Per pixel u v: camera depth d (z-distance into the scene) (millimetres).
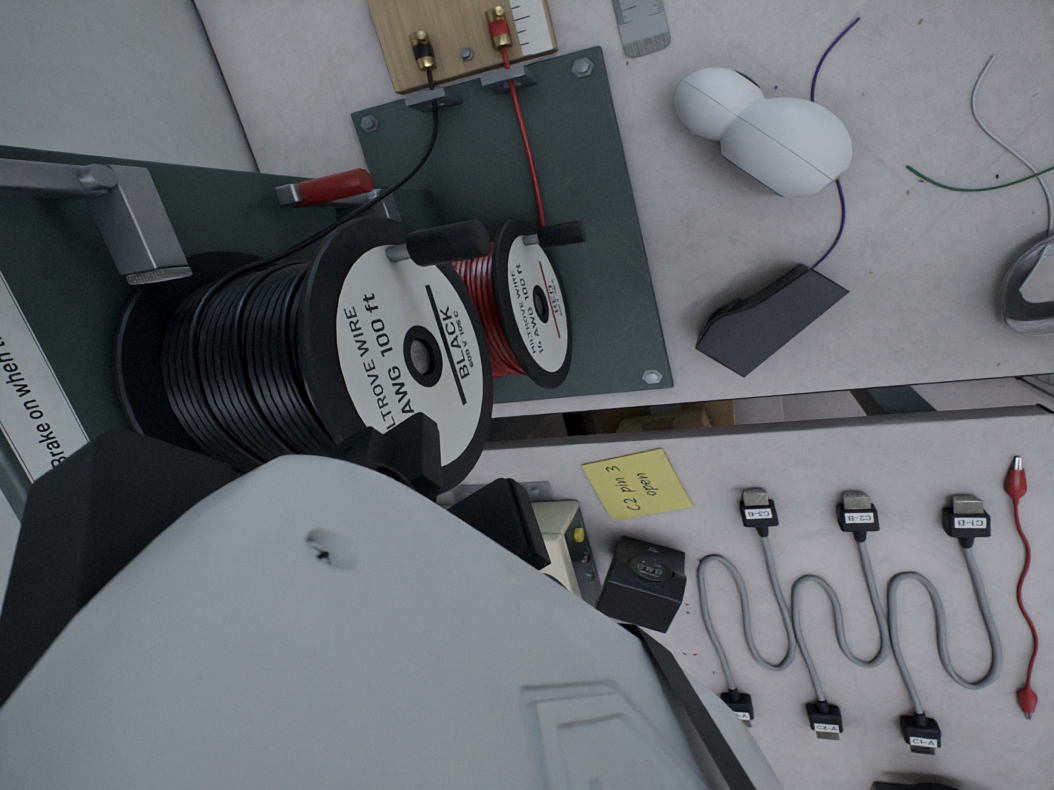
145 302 244
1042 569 507
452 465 282
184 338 244
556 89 469
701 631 622
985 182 423
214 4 526
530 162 488
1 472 201
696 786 69
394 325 253
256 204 325
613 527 606
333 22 504
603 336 530
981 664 552
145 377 239
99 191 218
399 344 255
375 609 54
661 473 568
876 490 521
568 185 493
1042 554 503
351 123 531
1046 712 552
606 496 592
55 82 414
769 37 427
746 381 518
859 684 594
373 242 249
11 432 202
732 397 527
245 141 571
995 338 456
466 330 318
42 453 210
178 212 278
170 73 503
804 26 419
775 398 1100
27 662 56
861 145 435
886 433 502
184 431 252
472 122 495
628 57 455
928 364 475
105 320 238
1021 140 410
